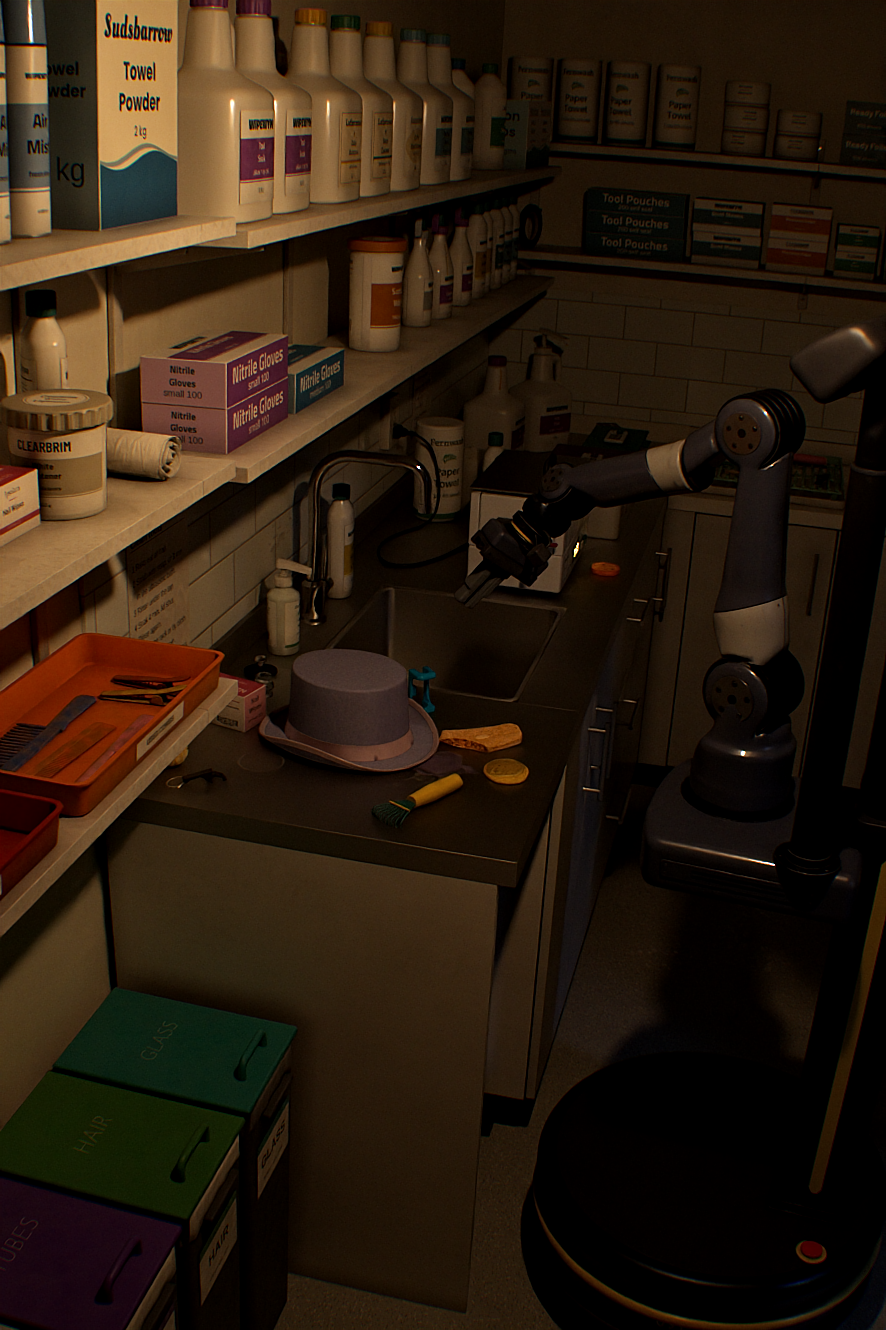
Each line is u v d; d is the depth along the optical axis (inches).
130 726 65.45
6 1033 71.23
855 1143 80.29
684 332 156.20
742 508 70.99
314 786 79.67
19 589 49.57
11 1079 72.31
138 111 56.88
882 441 61.82
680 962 125.41
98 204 55.07
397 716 82.91
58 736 64.44
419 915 75.65
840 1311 83.07
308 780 80.31
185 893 79.09
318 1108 82.90
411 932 76.21
